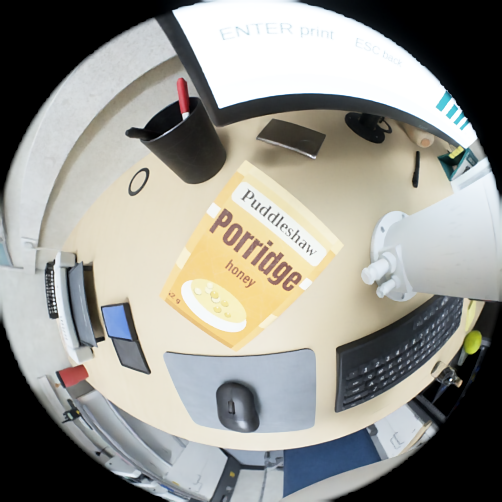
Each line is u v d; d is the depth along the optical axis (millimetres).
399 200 145
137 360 190
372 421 102
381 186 153
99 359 223
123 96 84
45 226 175
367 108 64
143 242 207
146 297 197
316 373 147
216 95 59
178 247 193
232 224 126
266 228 125
